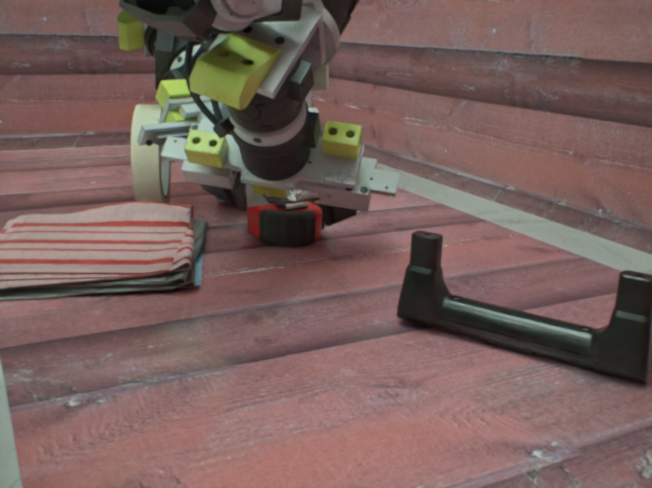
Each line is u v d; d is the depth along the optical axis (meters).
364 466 0.326
